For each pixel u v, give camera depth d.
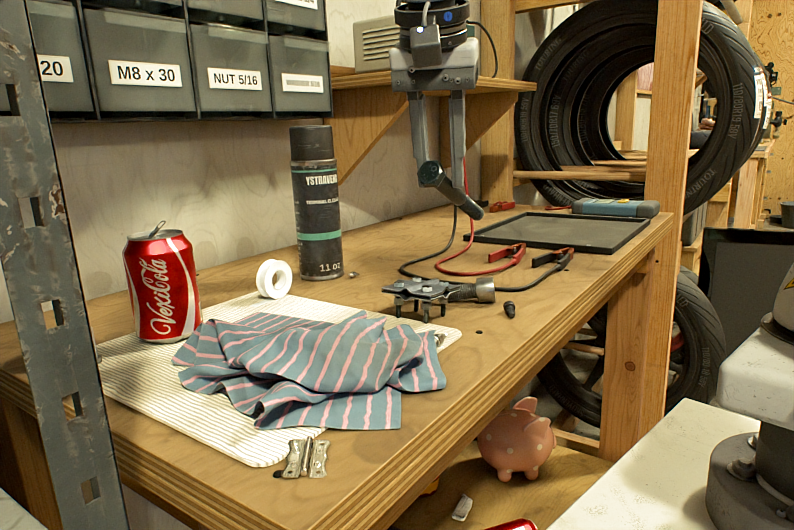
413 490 0.441
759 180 4.367
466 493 1.270
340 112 1.016
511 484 1.295
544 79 1.598
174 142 0.801
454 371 0.466
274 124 0.953
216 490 0.325
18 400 0.504
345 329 0.444
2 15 0.234
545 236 0.982
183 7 0.678
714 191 1.415
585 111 1.981
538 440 1.268
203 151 0.842
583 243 0.914
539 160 1.656
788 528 0.415
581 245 0.866
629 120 2.776
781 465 0.443
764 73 1.880
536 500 1.237
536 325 0.564
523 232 1.026
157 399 0.431
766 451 0.459
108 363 0.504
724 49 1.316
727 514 0.461
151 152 0.773
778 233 1.856
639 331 1.252
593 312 0.847
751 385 0.378
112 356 0.520
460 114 0.532
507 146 1.554
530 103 1.629
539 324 0.567
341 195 1.120
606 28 1.474
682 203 1.337
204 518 0.342
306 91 0.861
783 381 0.364
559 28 1.530
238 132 0.892
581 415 1.857
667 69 1.279
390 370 0.427
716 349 1.578
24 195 0.249
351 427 0.381
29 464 0.598
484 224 1.146
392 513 0.418
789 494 0.439
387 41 0.933
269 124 0.943
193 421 0.395
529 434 1.265
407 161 1.303
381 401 0.415
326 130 0.725
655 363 1.452
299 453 0.351
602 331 1.777
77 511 0.285
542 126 1.697
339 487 0.321
